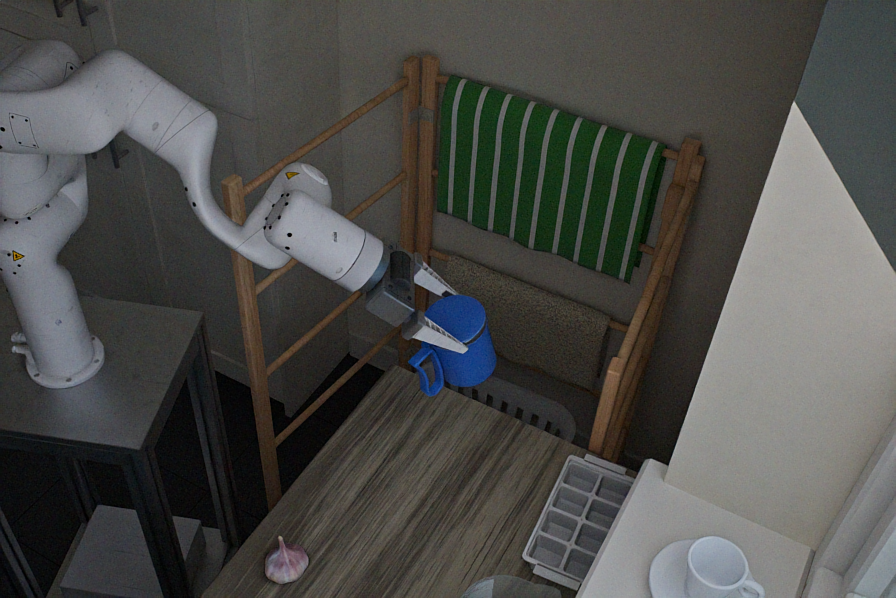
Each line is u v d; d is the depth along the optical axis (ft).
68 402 5.065
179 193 7.301
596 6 5.786
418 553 4.360
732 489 3.682
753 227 2.932
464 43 6.417
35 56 3.886
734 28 5.450
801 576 3.571
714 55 5.607
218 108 6.473
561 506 4.566
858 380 3.084
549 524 4.484
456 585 4.252
